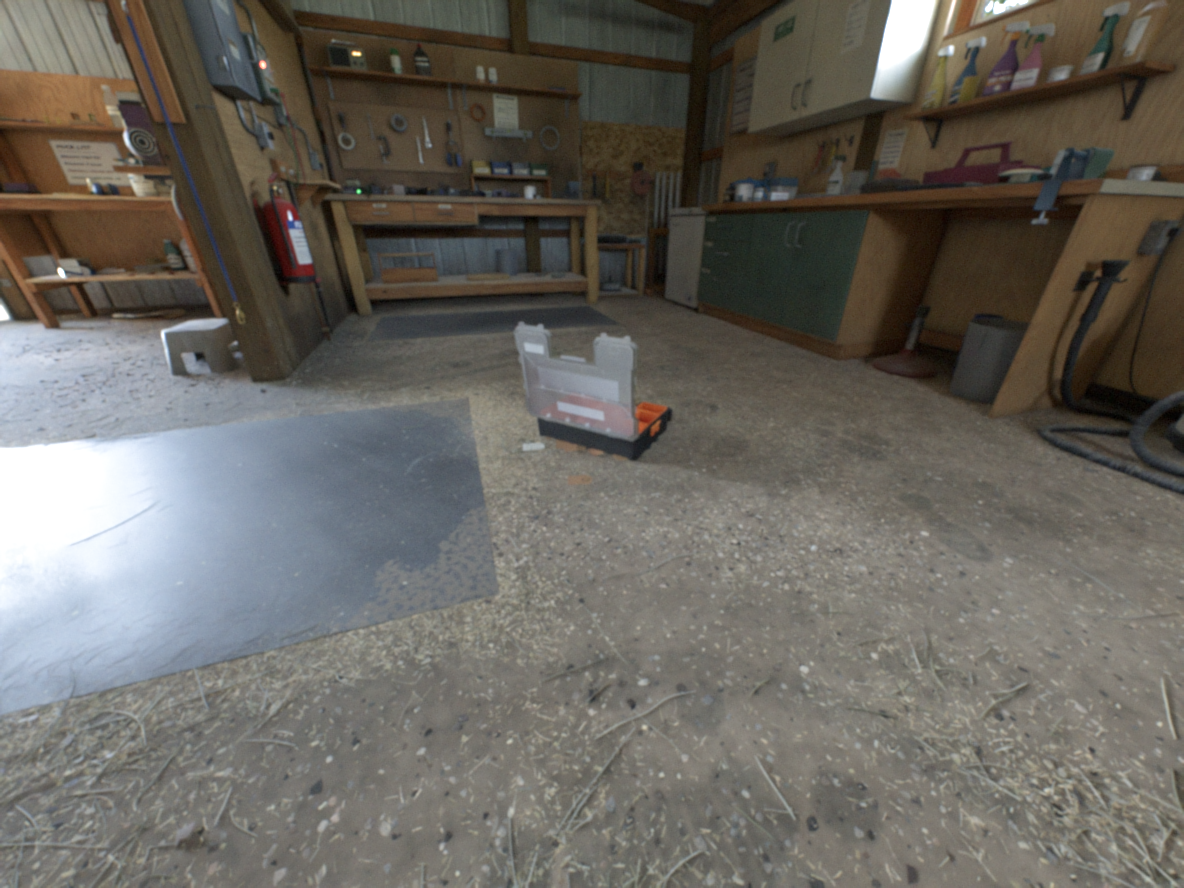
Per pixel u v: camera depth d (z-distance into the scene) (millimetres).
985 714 698
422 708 702
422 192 3423
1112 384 1817
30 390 2001
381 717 689
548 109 3941
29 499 1215
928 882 519
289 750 645
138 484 1288
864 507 1209
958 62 2169
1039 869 531
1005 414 1773
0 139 2950
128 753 640
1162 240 1533
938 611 884
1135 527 1135
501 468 1385
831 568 994
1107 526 1138
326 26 3363
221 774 616
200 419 1718
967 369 1925
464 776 616
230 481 1305
